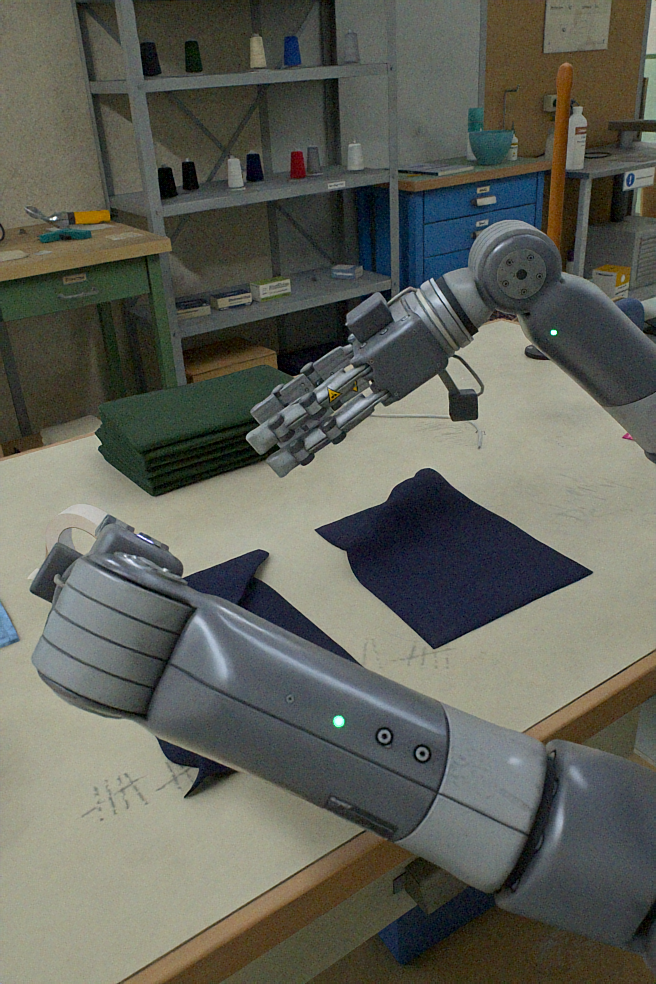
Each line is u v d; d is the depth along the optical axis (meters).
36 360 2.997
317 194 3.404
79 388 3.126
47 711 0.672
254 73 2.656
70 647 0.374
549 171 3.581
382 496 0.966
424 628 0.739
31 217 2.812
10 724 0.661
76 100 2.760
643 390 0.690
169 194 2.719
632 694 0.676
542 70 3.840
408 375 0.679
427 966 1.196
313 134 3.297
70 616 0.379
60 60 2.690
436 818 0.358
